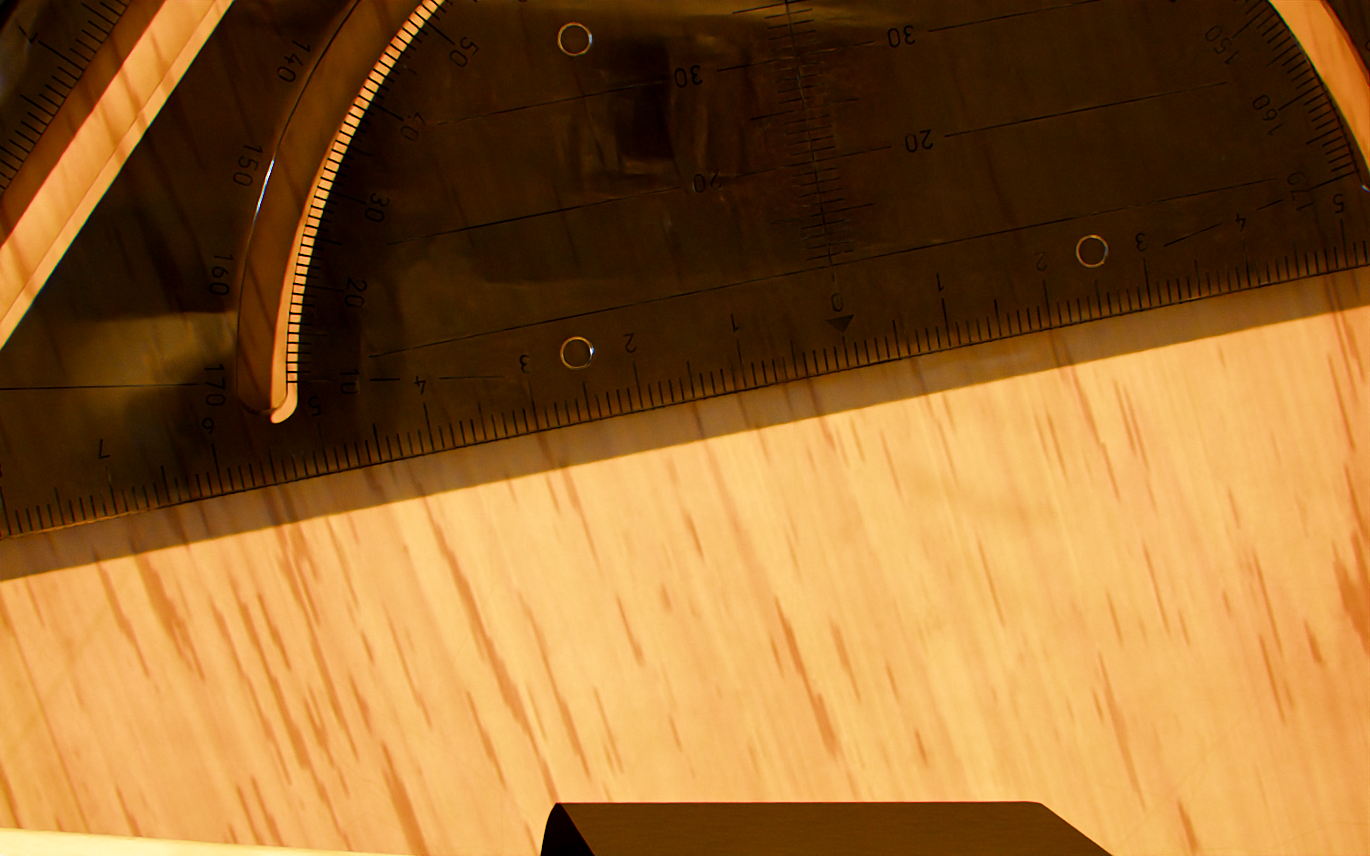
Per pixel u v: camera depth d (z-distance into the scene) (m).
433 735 0.292
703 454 0.291
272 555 0.287
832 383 0.291
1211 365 0.296
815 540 0.294
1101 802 0.303
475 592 0.290
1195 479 0.298
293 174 0.281
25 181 0.277
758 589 0.294
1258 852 0.306
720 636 0.294
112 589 0.285
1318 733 0.305
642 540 0.291
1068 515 0.297
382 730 0.291
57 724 0.287
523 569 0.290
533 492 0.289
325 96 0.280
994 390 0.293
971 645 0.298
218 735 0.289
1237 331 0.296
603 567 0.291
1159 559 0.299
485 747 0.293
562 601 0.291
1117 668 0.300
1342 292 0.296
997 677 0.299
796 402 0.291
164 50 0.277
